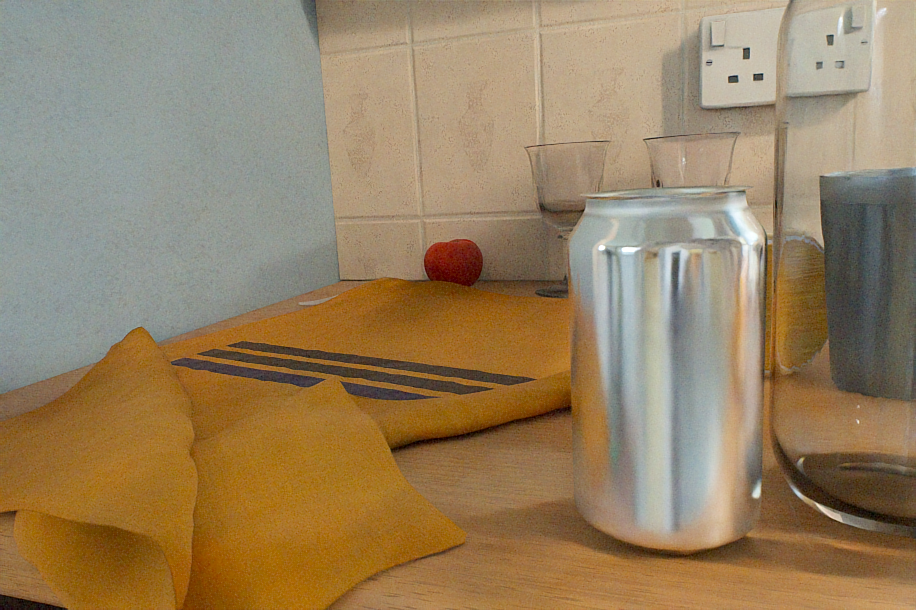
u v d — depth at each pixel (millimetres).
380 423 345
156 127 627
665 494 233
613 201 231
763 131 724
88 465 302
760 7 704
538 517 279
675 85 744
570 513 280
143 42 612
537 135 803
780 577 231
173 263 648
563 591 230
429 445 358
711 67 698
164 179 636
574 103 782
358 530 271
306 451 320
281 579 253
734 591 225
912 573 229
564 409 399
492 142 822
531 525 273
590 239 234
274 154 790
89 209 562
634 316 225
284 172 808
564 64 778
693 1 723
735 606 217
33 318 518
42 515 277
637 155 770
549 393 382
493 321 624
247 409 423
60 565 261
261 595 252
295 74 826
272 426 337
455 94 825
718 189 258
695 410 226
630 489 237
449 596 235
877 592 220
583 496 256
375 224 893
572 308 249
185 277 663
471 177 838
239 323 691
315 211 870
